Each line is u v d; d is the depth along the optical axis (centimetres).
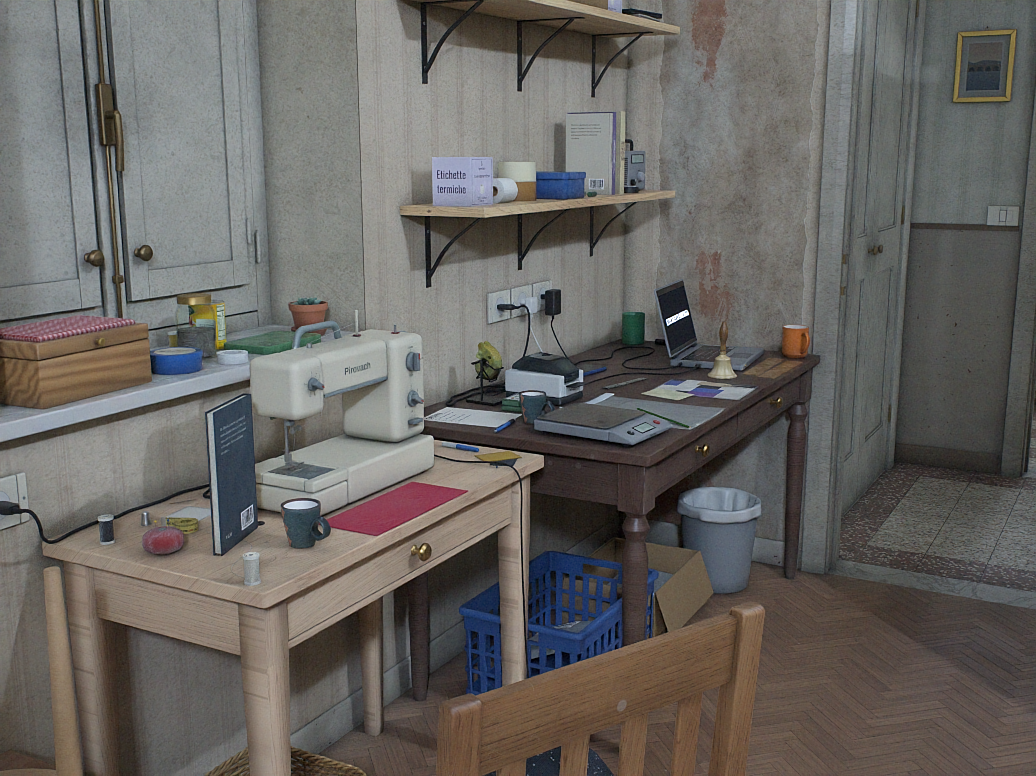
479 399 300.2
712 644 123.3
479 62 304.7
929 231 496.3
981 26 472.2
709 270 385.3
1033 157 470.0
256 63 272.5
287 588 176.9
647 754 270.6
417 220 286.8
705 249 384.7
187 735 233.6
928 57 484.0
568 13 302.8
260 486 209.1
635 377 332.3
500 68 314.4
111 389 206.7
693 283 388.9
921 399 510.8
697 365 343.0
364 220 267.9
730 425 306.5
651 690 119.4
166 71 246.7
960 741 276.4
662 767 264.9
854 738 277.7
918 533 424.1
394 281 280.8
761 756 269.6
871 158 426.6
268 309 284.6
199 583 178.6
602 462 258.4
